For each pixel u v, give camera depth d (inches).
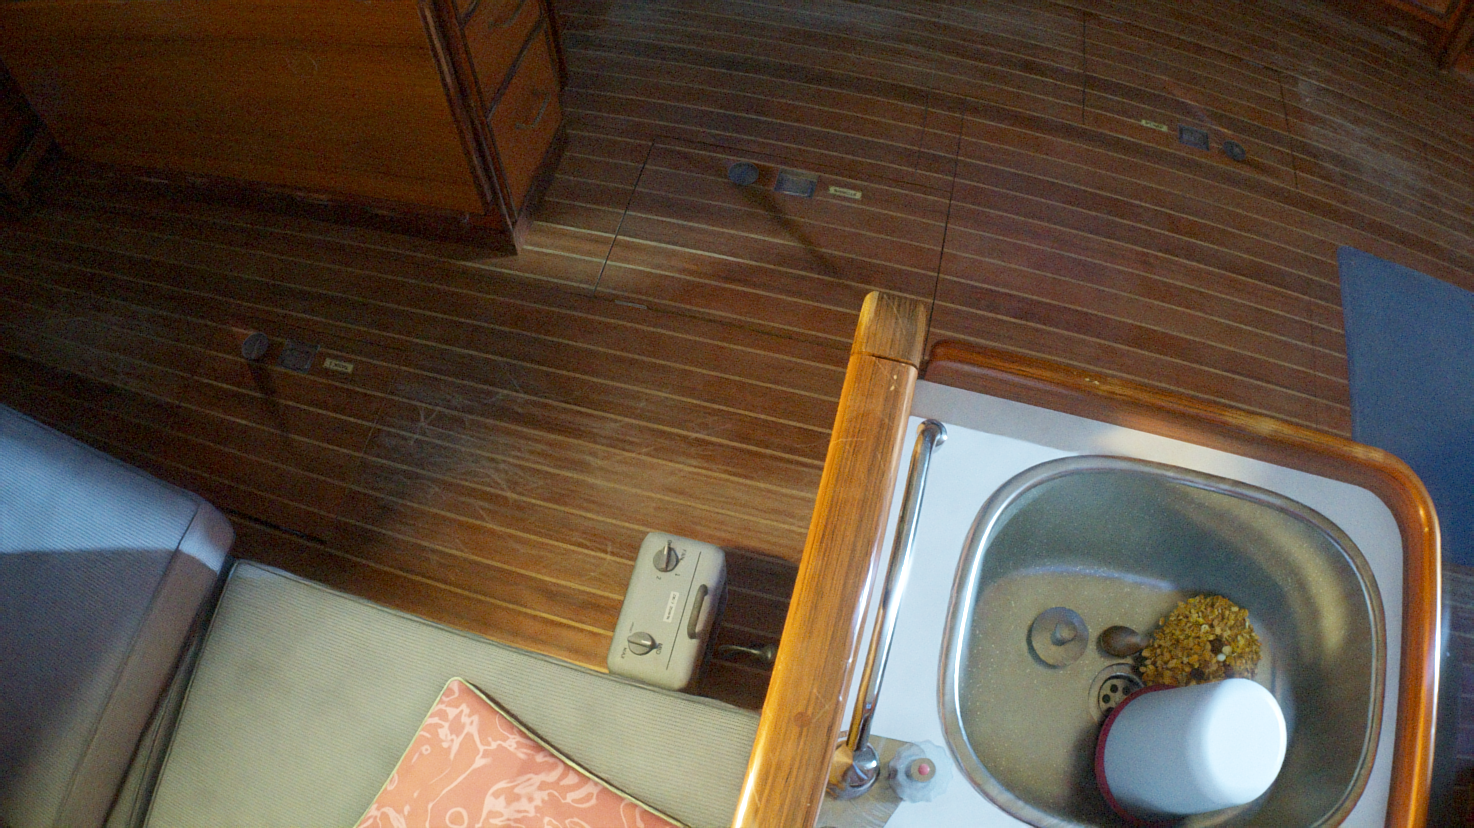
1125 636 32.26
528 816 38.88
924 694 26.06
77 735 39.14
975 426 29.51
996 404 29.80
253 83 60.49
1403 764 23.08
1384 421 66.97
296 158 67.66
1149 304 72.49
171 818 41.69
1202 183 77.83
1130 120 81.12
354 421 70.64
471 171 64.35
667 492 67.31
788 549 65.22
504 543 66.12
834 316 72.85
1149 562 32.70
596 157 80.49
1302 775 27.29
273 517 67.48
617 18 88.27
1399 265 73.60
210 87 61.79
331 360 73.03
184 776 42.81
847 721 25.85
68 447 46.11
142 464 69.77
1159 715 26.81
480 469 68.56
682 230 76.79
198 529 44.46
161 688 44.43
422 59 55.18
